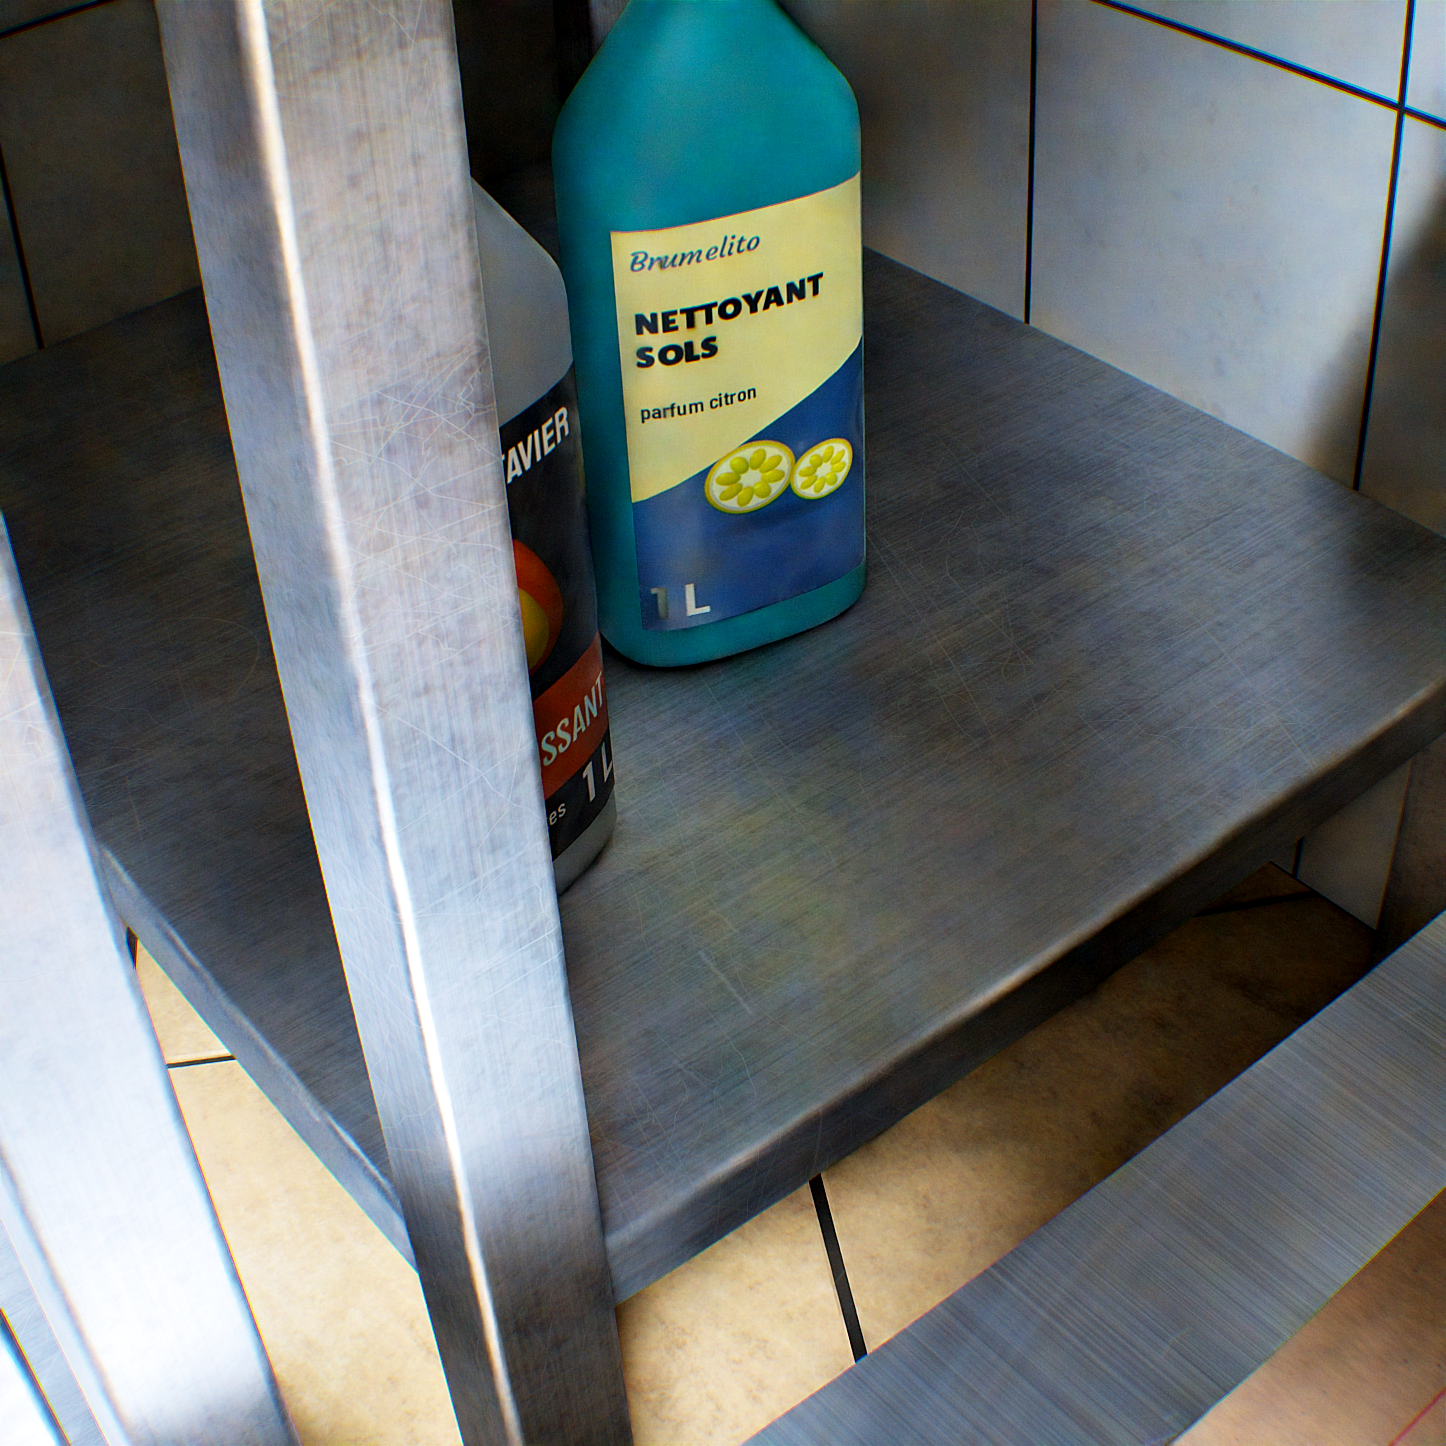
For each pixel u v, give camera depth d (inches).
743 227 25.44
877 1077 23.38
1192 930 38.77
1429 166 29.94
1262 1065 23.56
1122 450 33.43
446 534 15.36
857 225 26.58
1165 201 34.80
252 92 12.63
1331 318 32.96
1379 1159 22.33
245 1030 24.27
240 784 27.76
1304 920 38.80
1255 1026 36.76
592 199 24.91
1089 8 34.11
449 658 15.97
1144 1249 21.61
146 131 38.94
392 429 14.57
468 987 17.90
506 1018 18.42
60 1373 22.40
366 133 13.23
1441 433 32.11
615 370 26.31
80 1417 21.92
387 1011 18.36
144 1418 17.22
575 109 24.90
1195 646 29.23
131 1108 15.45
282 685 16.85
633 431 26.81
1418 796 32.24
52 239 38.76
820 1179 34.73
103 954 14.58
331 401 14.11
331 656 15.61
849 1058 23.49
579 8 41.49
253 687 29.45
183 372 37.10
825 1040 23.72
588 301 25.95
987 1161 34.71
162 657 30.14
